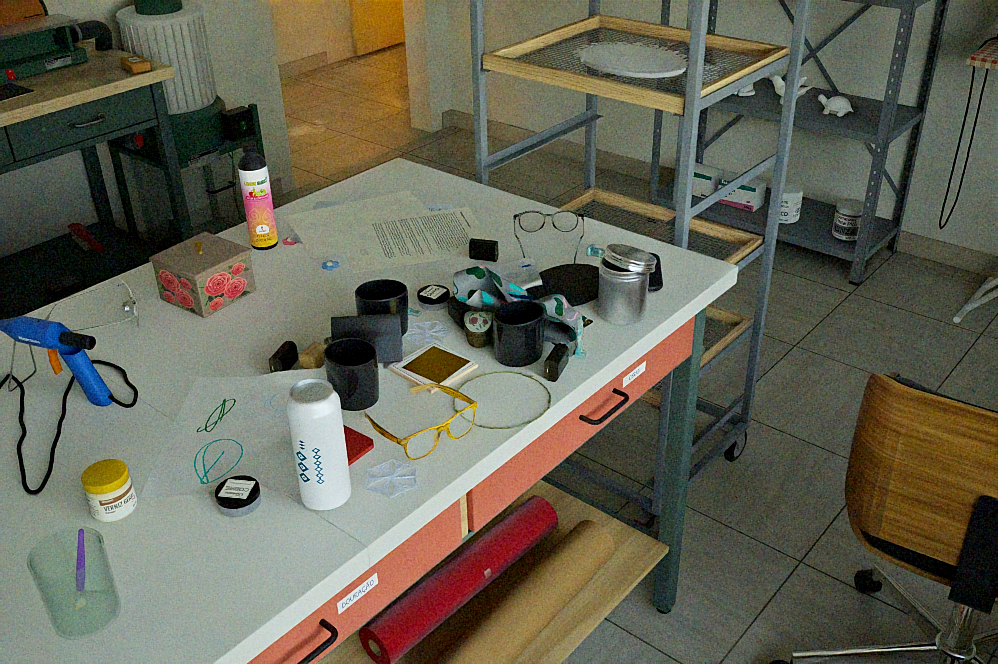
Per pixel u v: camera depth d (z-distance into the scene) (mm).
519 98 4736
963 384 3029
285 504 1282
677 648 2189
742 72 2004
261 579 1169
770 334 3300
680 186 1936
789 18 3690
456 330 1643
